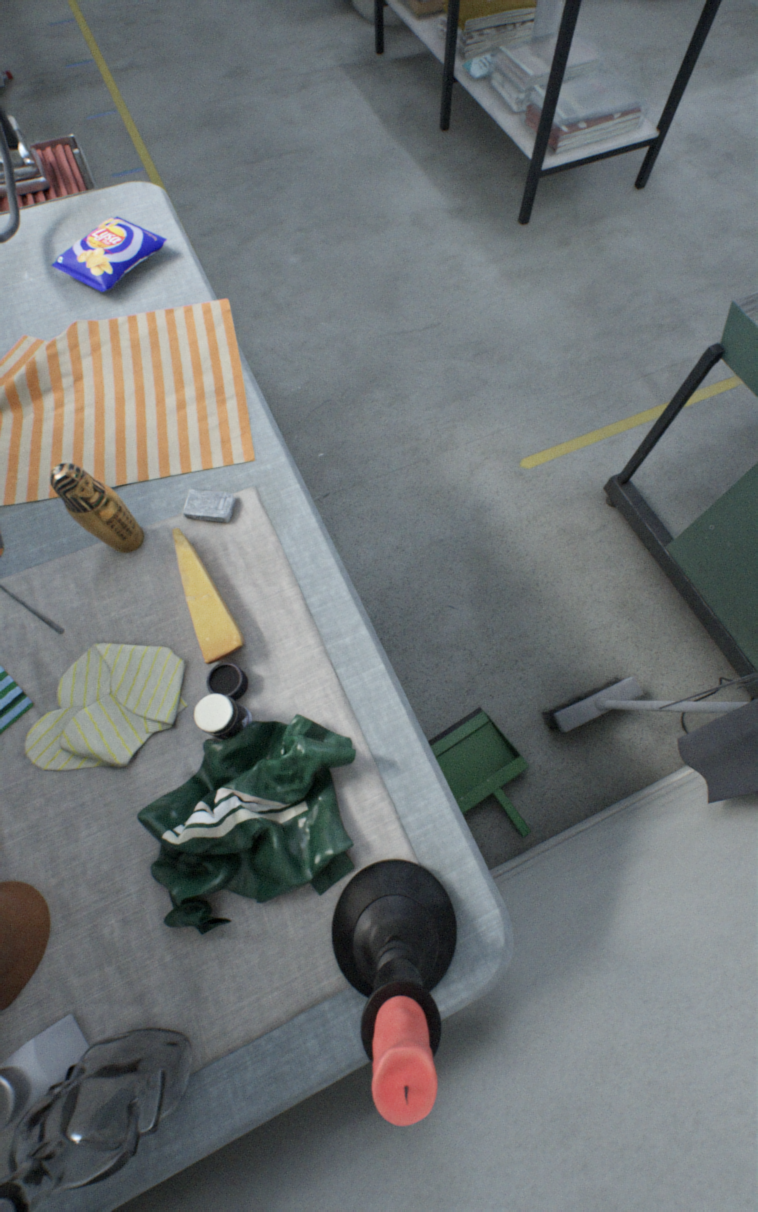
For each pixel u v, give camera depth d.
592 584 1.651
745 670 1.476
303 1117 0.595
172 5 3.002
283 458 0.729
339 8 3.003
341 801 0.560
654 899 0.715
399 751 0.581
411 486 1.784
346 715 0.594
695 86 2.724
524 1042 0.530
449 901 0.513
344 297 2.124
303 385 1.948
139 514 0.693
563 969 0.643
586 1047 0.474
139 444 0.734
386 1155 0.461
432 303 2.114
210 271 2.175
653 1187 0.315
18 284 0.854
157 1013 0.490
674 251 2.242
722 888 0.651
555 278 2.174
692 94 2.696
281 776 0.523
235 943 0.511
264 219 2.302
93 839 0.545
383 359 1.999
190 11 2.978
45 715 0.591
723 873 0.691
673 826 0.996
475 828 1.383
